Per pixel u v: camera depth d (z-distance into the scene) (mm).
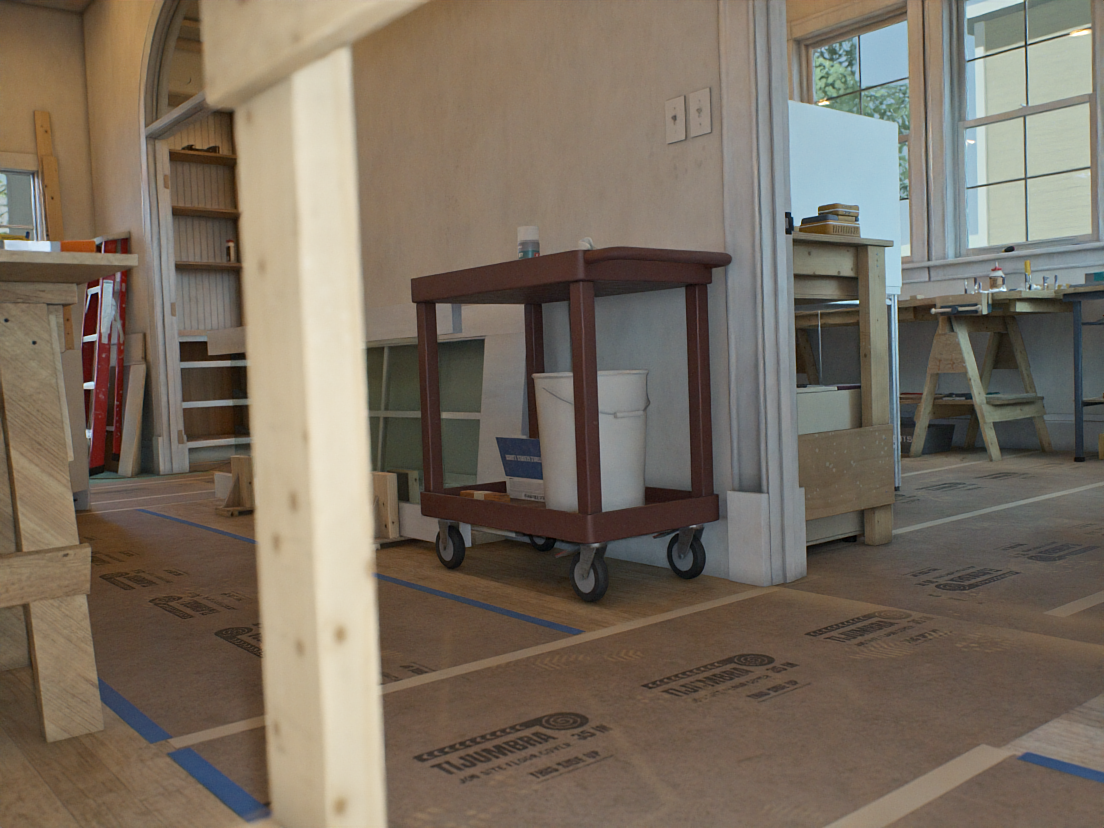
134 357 6419
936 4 6042
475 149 3445
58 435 1767
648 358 2851
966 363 5259
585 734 1571
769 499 2541
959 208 6103
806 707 1654
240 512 4325
